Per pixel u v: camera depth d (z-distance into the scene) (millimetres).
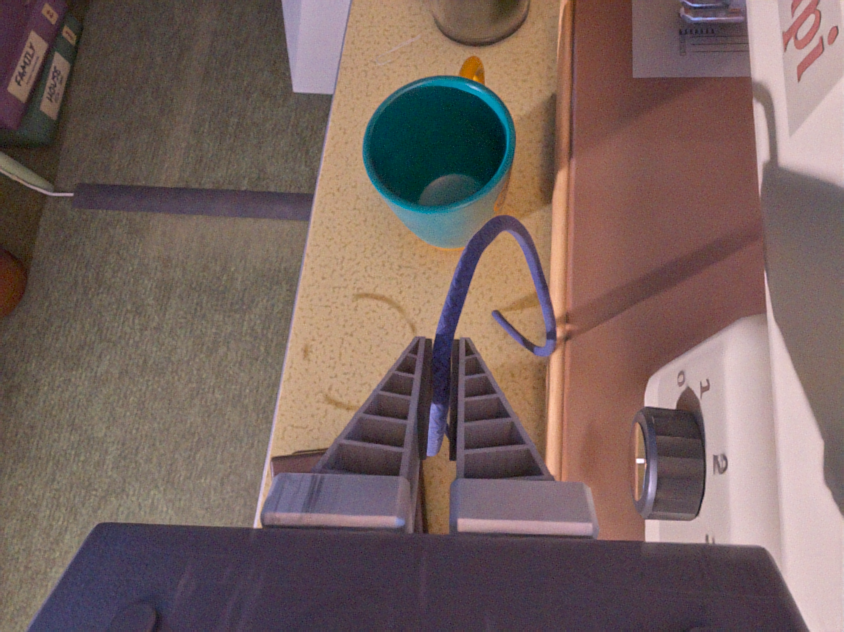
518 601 78
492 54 422
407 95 322
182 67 1408
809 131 131
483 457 117
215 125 1350
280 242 1248
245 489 1120
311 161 1290
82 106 1418
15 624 1111
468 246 157
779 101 148
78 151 1384
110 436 1185
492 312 367
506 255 381
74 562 83
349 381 373
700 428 181
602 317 290
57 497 1166
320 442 365
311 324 387
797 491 129
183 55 1417
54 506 1162
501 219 174
